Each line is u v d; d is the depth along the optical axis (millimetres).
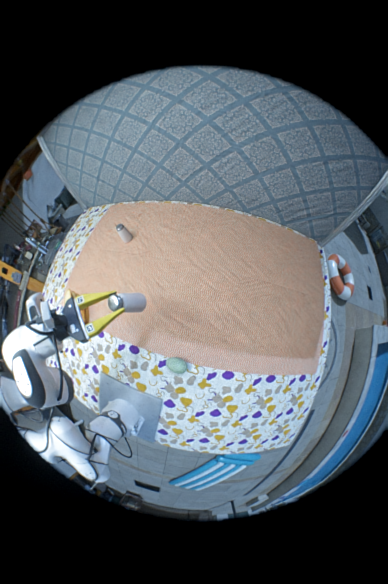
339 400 926
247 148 287
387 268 1263
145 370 435
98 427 170
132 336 470
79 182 435
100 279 534
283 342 464
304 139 136
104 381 393
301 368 427
